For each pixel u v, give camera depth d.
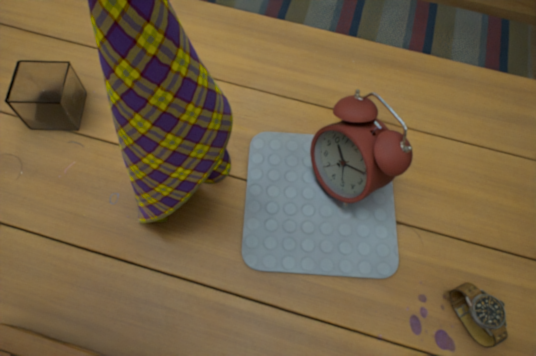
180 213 0.614
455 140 0.684
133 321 0.548
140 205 0.533
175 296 0.563
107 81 0.343
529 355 0.543
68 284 0.566
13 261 0.577
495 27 1.791
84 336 0.539
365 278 0.581
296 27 0.776
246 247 0.591
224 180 0.639
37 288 0.563
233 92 0.709
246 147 0.664
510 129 0.692
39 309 0.551
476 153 0.671
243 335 0.544
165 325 0.547
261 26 0.774
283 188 0.631
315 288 0.573
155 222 0.607
